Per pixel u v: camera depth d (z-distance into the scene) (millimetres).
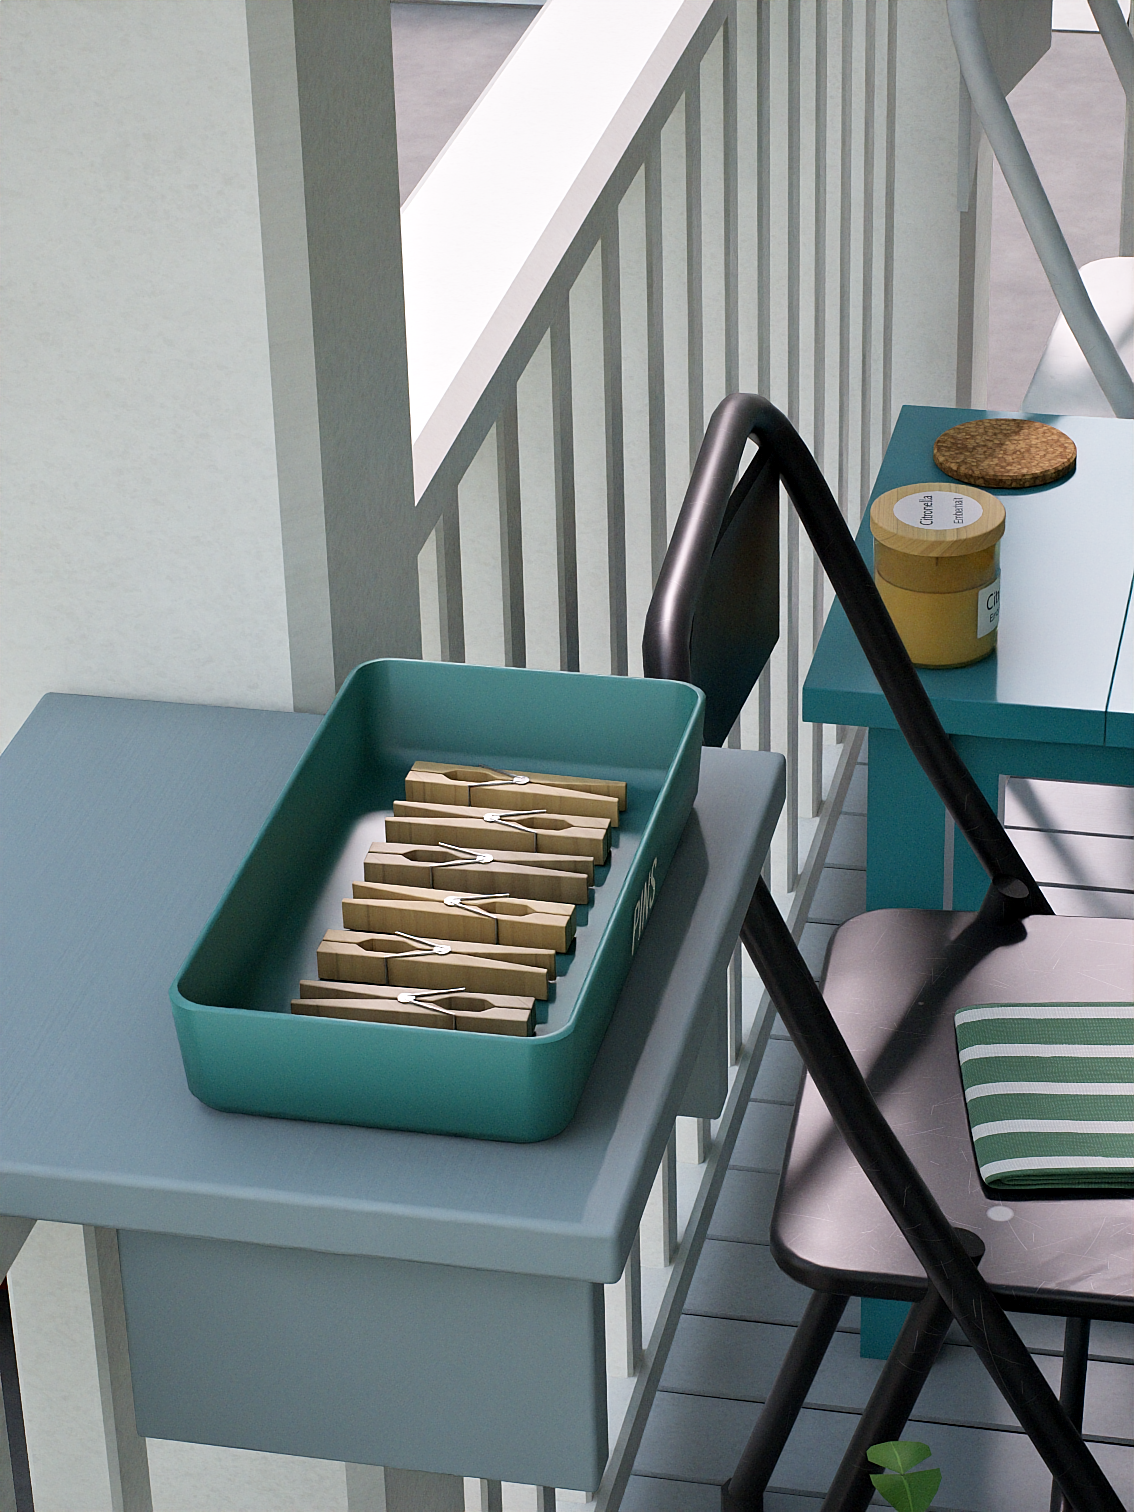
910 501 2321
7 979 1197
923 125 3208
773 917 1793
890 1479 1824
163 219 1278
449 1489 1654
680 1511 2449
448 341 1681
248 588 1339
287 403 1306
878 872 2398
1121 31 2987
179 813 1285
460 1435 1160
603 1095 1132
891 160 3097
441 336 1686
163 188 1273
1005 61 2891
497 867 1221
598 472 2090
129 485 1330
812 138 2716
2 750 1394
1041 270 14816
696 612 1919
